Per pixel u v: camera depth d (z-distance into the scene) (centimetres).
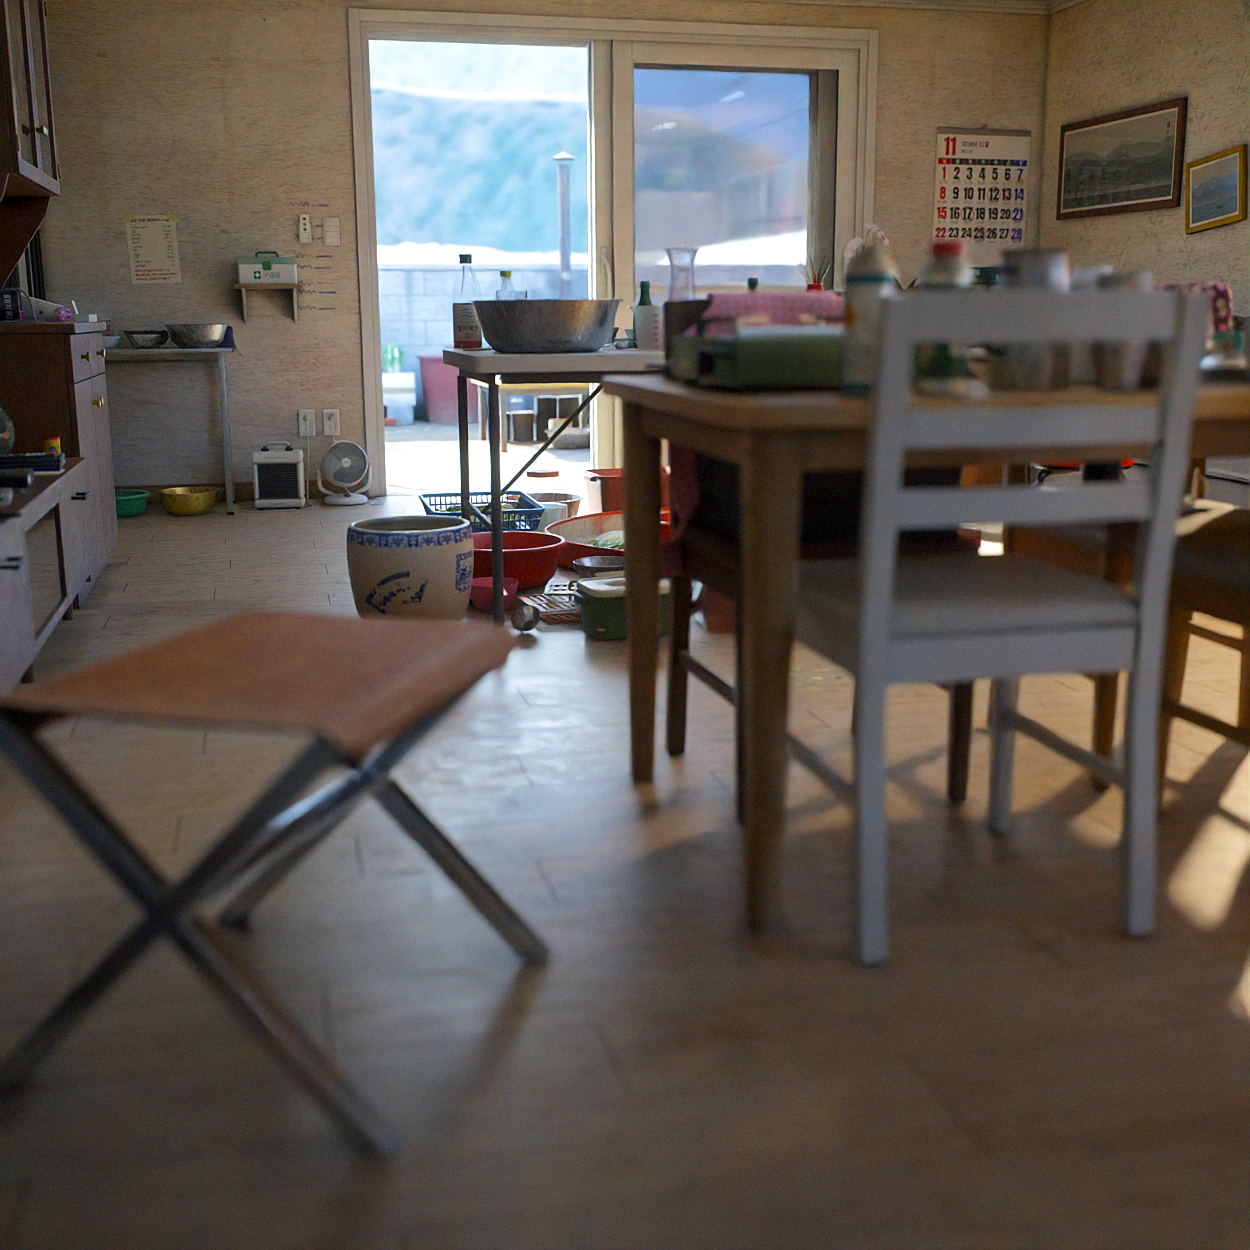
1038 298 173.9
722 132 684.9
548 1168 145.7
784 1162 146.5
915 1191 141.5
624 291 688.5
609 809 250.6
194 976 188.4
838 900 211.4
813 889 215.4
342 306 658.3
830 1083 161.4
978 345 385.1
